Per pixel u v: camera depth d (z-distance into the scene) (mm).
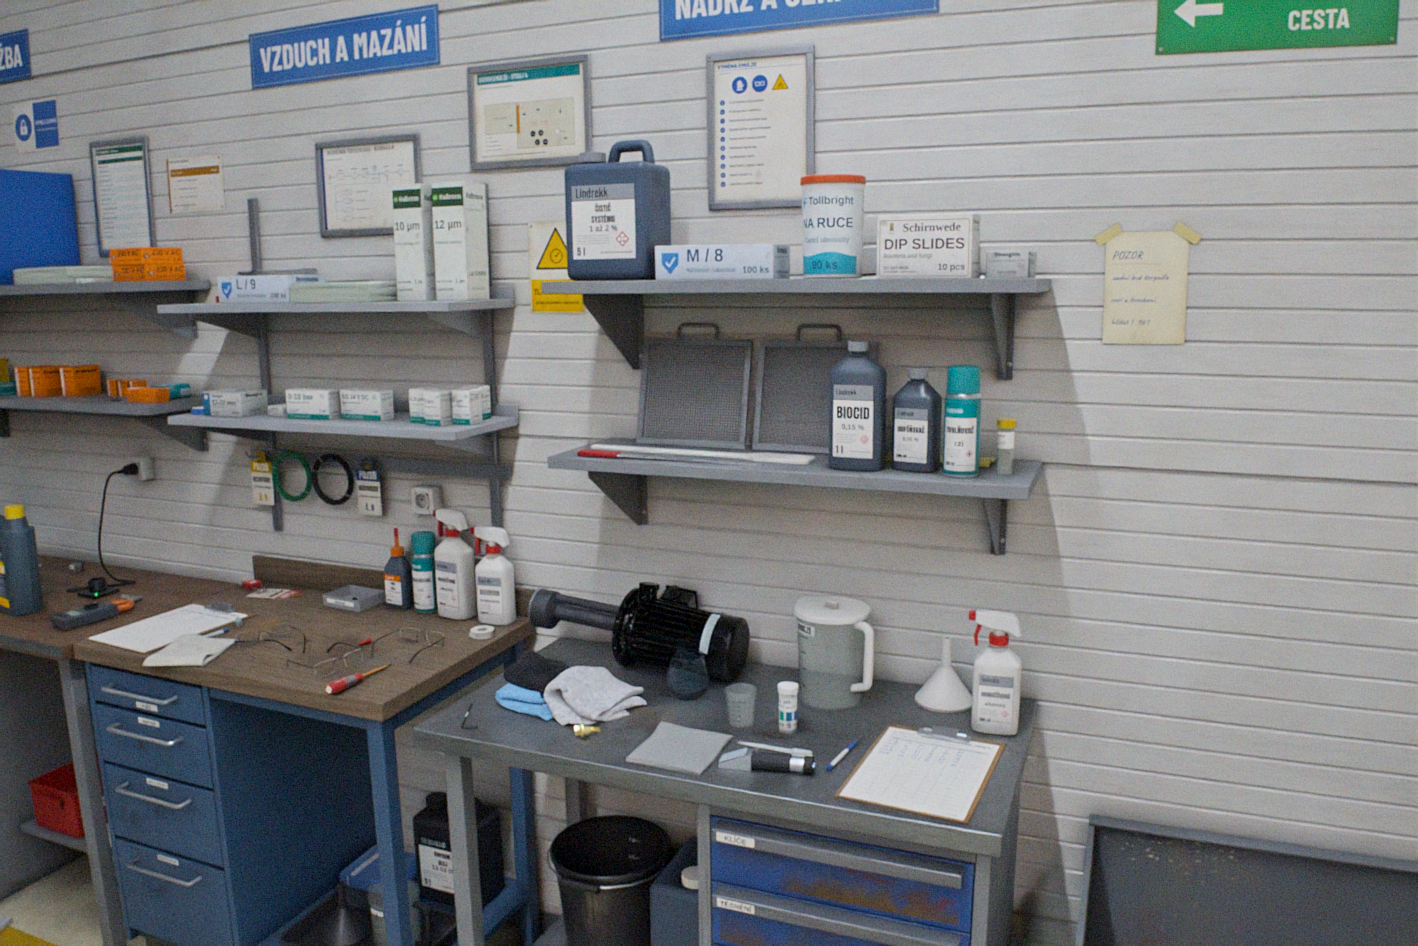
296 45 2584
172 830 2407
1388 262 1791
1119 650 2083
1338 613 1919
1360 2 1736
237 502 2925
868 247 2136
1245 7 1805
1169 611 2034
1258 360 1899
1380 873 1932
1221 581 1988
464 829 2089
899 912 1756
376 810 2141
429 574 2604
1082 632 2105
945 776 1814
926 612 2222
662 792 1847
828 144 2131
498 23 2364
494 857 2631
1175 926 2100
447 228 2306
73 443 3154
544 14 2318
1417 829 1923
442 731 2028
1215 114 1855
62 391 2935
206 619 2567
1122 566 2054
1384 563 1873
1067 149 1961
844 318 2181
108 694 2410
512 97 2378
